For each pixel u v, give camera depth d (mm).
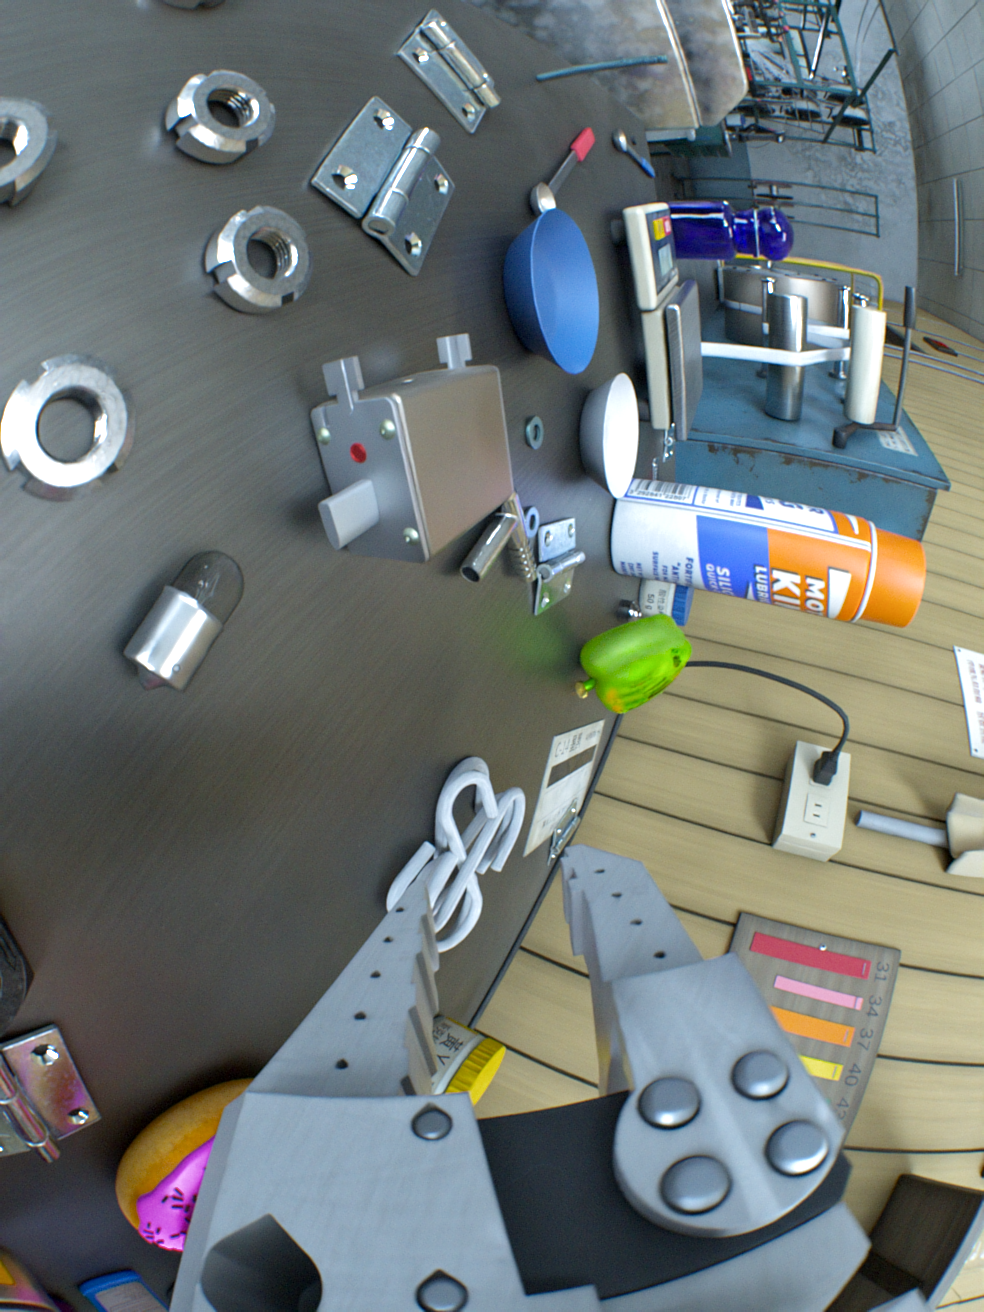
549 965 422
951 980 269
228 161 58
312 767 143
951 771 421
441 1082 235
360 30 55
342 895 169
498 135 126
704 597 725
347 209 90
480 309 157
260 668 118
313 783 145
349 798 162
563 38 278
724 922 413
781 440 634
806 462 623
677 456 743
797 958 353
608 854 100
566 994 398
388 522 121
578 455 272
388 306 120
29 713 66
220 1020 119
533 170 154
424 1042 62
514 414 198
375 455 109
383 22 57
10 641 61
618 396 284
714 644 657
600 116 190
